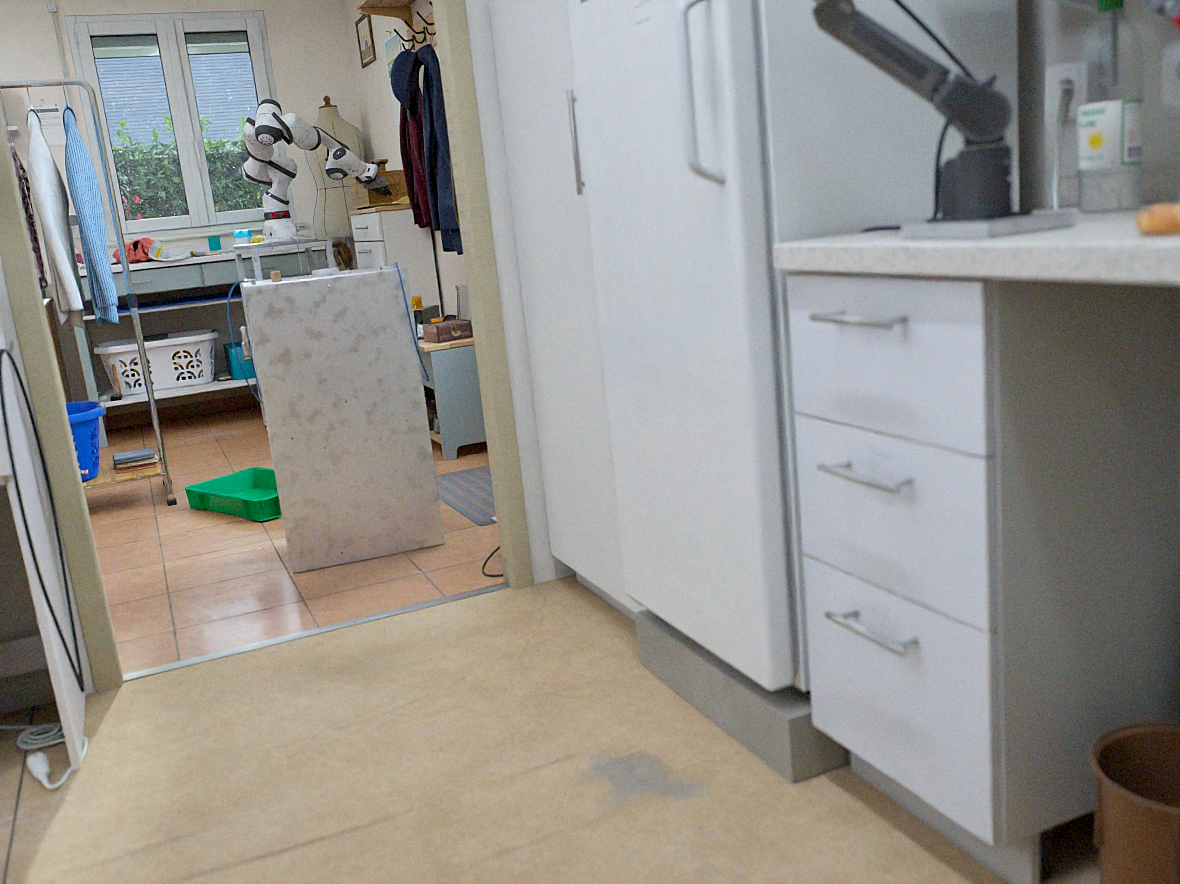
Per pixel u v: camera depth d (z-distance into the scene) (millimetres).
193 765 2044
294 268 5600
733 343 1638
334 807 1846
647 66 1728
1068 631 1377
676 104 1665
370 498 3147
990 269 1183
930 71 1293
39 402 2279
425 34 4695
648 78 1732
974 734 1382
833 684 1667
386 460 3141
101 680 2424
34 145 3656
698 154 1632
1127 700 1445
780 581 1704
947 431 1325
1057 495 1329
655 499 1999
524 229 2542
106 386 5886
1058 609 1363
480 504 3626
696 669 2027
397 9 4873
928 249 1267
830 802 1711
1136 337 1338
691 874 1567
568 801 1790
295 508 3083
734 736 1932
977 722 1372
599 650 2374
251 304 2944
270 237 5112
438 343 4283
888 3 1606
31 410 2246
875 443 1461
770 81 1548
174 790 1958
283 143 6044
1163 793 1346
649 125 1758
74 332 5778
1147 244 999
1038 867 1437
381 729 2111
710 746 1919
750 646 1763
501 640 2484
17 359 2258
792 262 1526
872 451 1470
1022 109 1809
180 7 5723
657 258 1817
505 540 2788
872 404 1451
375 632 2610
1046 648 1366
